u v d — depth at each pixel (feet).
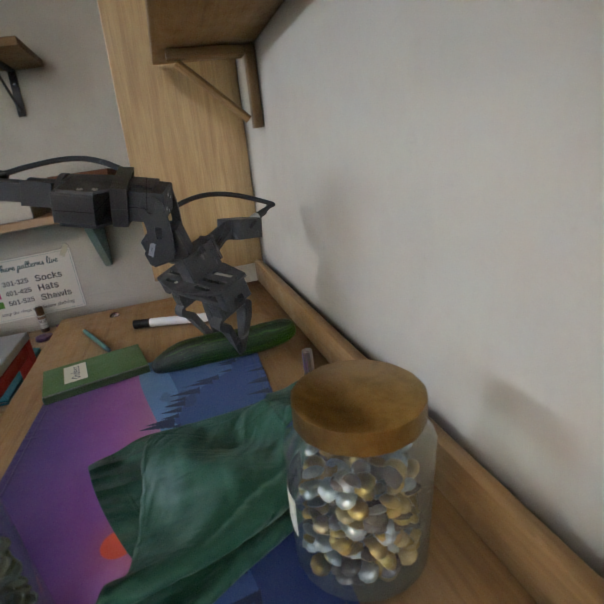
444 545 0.893
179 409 1.523
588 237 0.596
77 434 1.427
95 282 4.505
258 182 2.697
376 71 1.061
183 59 2.058
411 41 0.893
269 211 2.564
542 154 0.642
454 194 0.877
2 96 3.724
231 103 2.178
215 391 1.619
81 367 1.864
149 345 2.121
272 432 1.283
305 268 2.072
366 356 1.545
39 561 0.940
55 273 4.339
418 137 0.954
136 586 0.758
